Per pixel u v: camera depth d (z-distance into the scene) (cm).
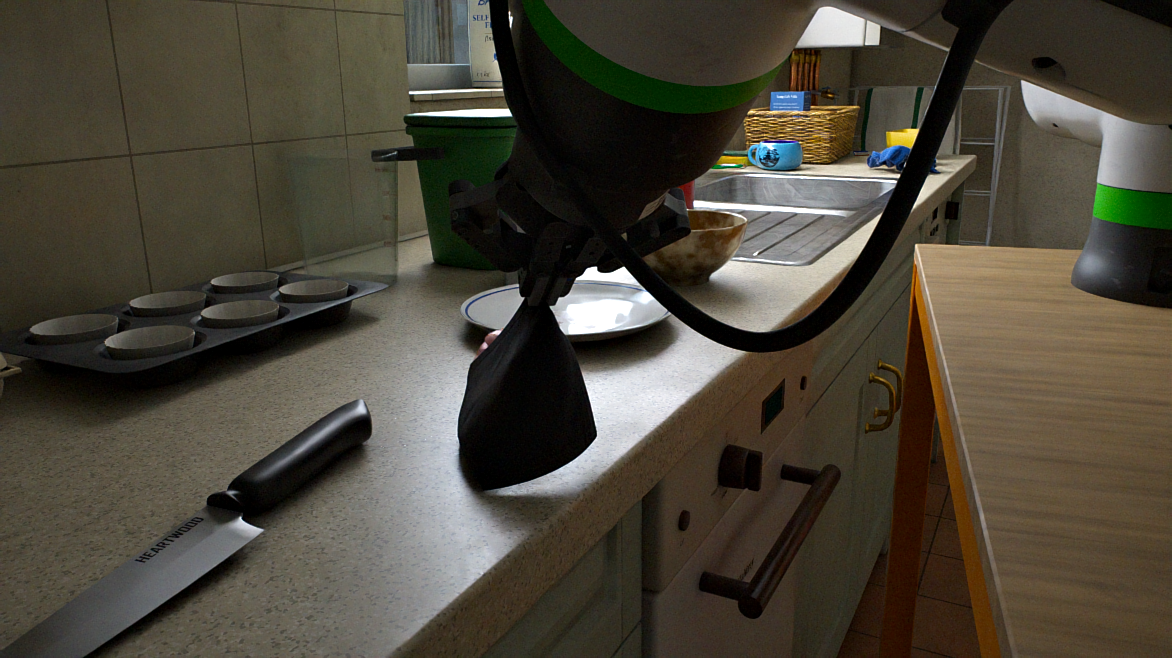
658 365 70.8
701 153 33.6
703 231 91.3
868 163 208.3
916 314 102.5
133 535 45.4
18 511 48.1
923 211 158.3
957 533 223.7
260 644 36.6
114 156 86.3
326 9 108.1
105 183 85.8
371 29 115.4
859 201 189.0
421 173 106.1
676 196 45.9
